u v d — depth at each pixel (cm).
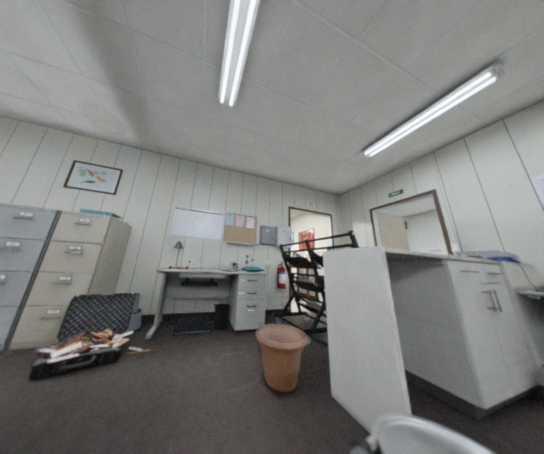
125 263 229.8
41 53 150.1
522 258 167.2
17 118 223.7
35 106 204.2
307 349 166.3
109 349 130.2
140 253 238.6
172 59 149.6
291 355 109.4
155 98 186.4
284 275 289.6
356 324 97.5
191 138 243.8
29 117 221.1
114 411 88.3
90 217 179.0
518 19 116.4
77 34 136.0
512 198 177.3
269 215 327.5
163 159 282.3
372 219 319.9
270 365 110.8
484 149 200.1
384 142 219.5
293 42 134.2
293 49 138.5
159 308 201.3
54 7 121.8
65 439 73.6
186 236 264.9
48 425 79.3
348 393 96.5
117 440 74.3
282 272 289.8
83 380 109.3
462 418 94.9
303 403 99.8
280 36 130.9
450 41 129.1
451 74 150.2
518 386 107.3
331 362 110.4
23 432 75.6
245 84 167.2
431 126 204.0
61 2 119.1
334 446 76.4
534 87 157.1
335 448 75.6
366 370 88.8
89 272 168.0
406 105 180.0
